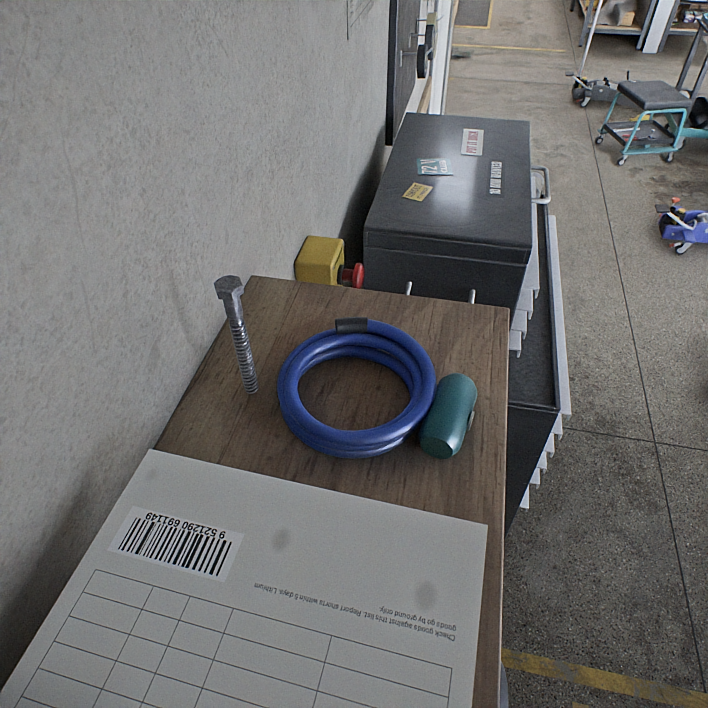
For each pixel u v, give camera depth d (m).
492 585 0.355
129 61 0.336
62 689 0.253
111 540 0.305
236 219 0.534
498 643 0.330
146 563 0.295
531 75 4.965
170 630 0.271
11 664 0.310
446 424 0.406
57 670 0.259
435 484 0.408
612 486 1.986
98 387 0.354
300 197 0.734
